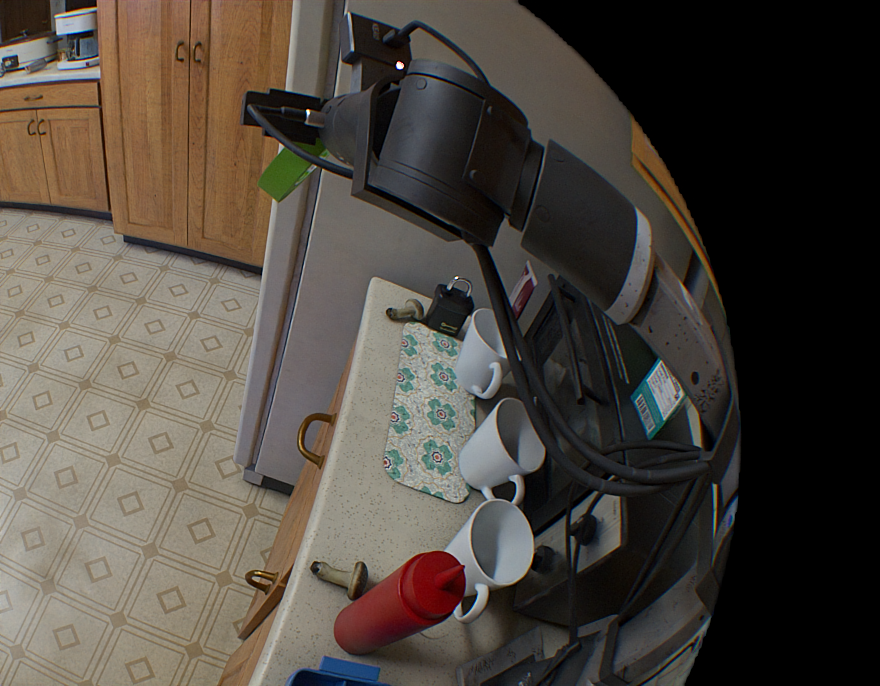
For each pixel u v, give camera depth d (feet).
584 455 0.436
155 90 4.270
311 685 1.322
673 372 0.305
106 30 3.564
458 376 1.911
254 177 4.980
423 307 2.182
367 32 0.562
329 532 1.597
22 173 6.530
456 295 1.911
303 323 2.926
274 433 4.048
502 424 1.596
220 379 5.661
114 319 6.136
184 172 5.229
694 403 0.276
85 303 6.295
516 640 1.311
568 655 0.890
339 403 2.318
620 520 0.835
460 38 0.978
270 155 4.618
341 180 1.995
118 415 5.395
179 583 4.470
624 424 0.967
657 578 0.770
